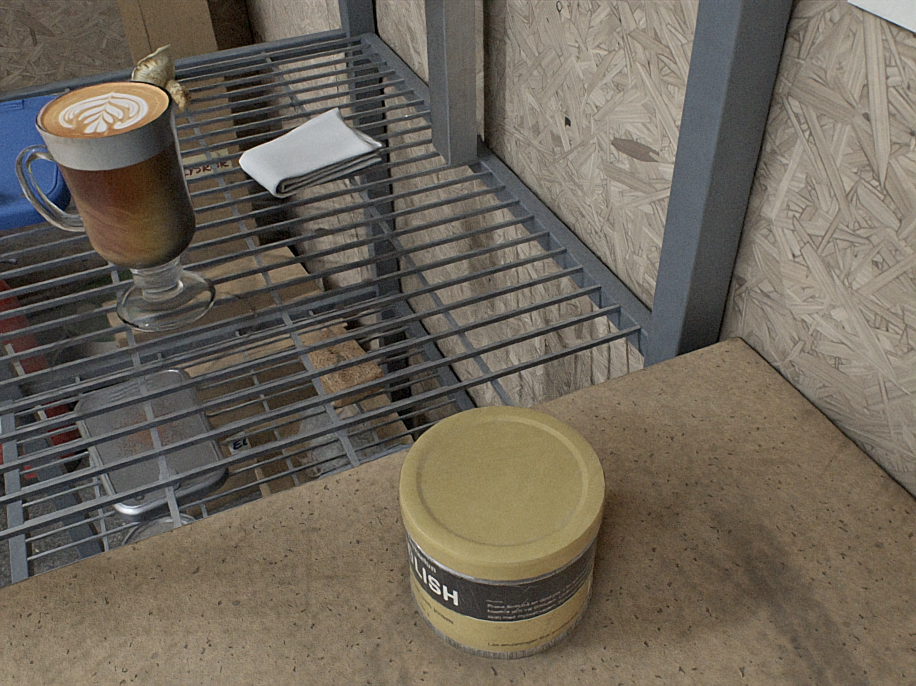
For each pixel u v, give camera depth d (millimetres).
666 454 436
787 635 361
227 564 394
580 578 343
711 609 371
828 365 448
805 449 437
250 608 376
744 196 457
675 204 472
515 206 703
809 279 442
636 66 528
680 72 490
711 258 477
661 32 495
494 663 355
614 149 579
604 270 621
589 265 626
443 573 328
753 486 420
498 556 312
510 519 326
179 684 351
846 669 349
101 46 1592
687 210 463
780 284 464
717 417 455
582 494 334
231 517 414
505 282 835
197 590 384
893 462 426
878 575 381
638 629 364
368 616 372
